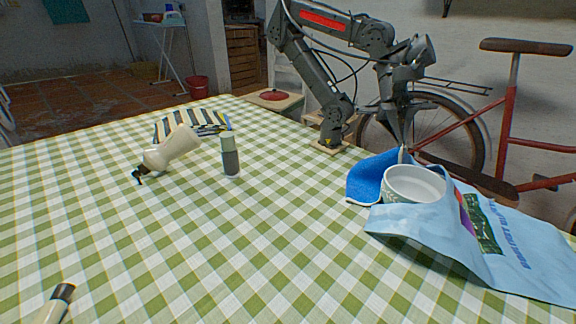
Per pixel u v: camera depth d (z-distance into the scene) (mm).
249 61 3562
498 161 1109
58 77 3988
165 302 333
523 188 1079
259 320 316
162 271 372
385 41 486
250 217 471
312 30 1880
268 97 1826
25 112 2701
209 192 531
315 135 776
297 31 630
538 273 370
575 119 1111
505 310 330
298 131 799
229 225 453
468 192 531
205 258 392
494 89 1271
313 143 710
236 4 5704
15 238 418
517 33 1131
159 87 3588
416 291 351
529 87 1176
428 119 1557
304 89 1919
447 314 325
